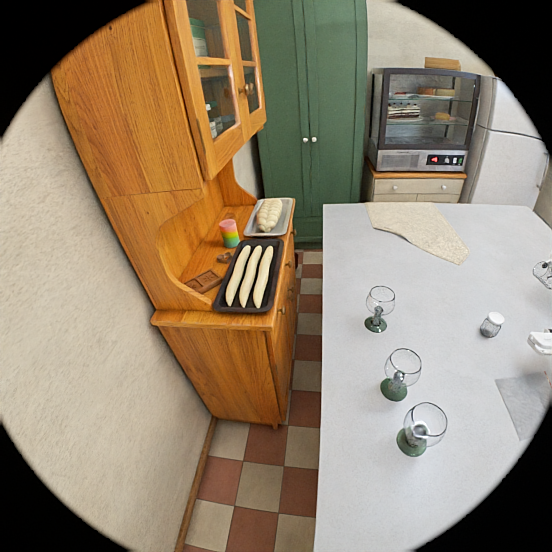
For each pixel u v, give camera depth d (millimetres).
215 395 1154
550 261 802
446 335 824
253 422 1357
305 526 989
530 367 685
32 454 421
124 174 564
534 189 1634
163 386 925
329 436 641
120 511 650
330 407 699
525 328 792
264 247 1076
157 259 716
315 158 1974
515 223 1287
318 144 1906
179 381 1039
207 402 1220
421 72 1459
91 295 617
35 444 436
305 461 1197
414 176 1864
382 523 481
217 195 1344
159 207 608
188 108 473
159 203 601
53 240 510
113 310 692
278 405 1154
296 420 1355
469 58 1640
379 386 727
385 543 447
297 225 2373
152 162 538
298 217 2314
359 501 522
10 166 398
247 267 930
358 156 1917
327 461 597
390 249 1218
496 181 1670
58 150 504
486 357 741
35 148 448
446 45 1629
